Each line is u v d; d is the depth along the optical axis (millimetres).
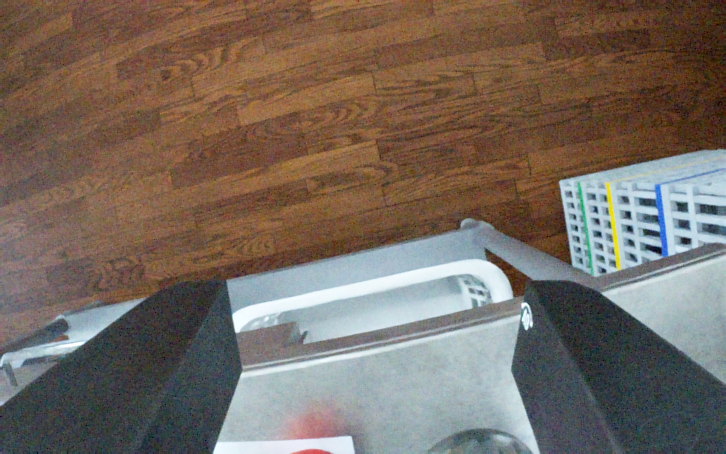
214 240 1188
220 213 1179
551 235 1172
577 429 66
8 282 1218
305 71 1131
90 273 1207
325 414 287
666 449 52
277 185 1168
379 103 1139
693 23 1087
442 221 1172
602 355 72
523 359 97
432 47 1119
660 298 275
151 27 1119
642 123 1129
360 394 285
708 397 60
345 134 1150
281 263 1192
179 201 1177
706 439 52
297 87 1137
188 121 1151
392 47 1121
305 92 1138
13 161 1170
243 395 287
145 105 1146
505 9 1101
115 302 1216
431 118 1141
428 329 294
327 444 290
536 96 1129
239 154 1160
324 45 1122
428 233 1177
